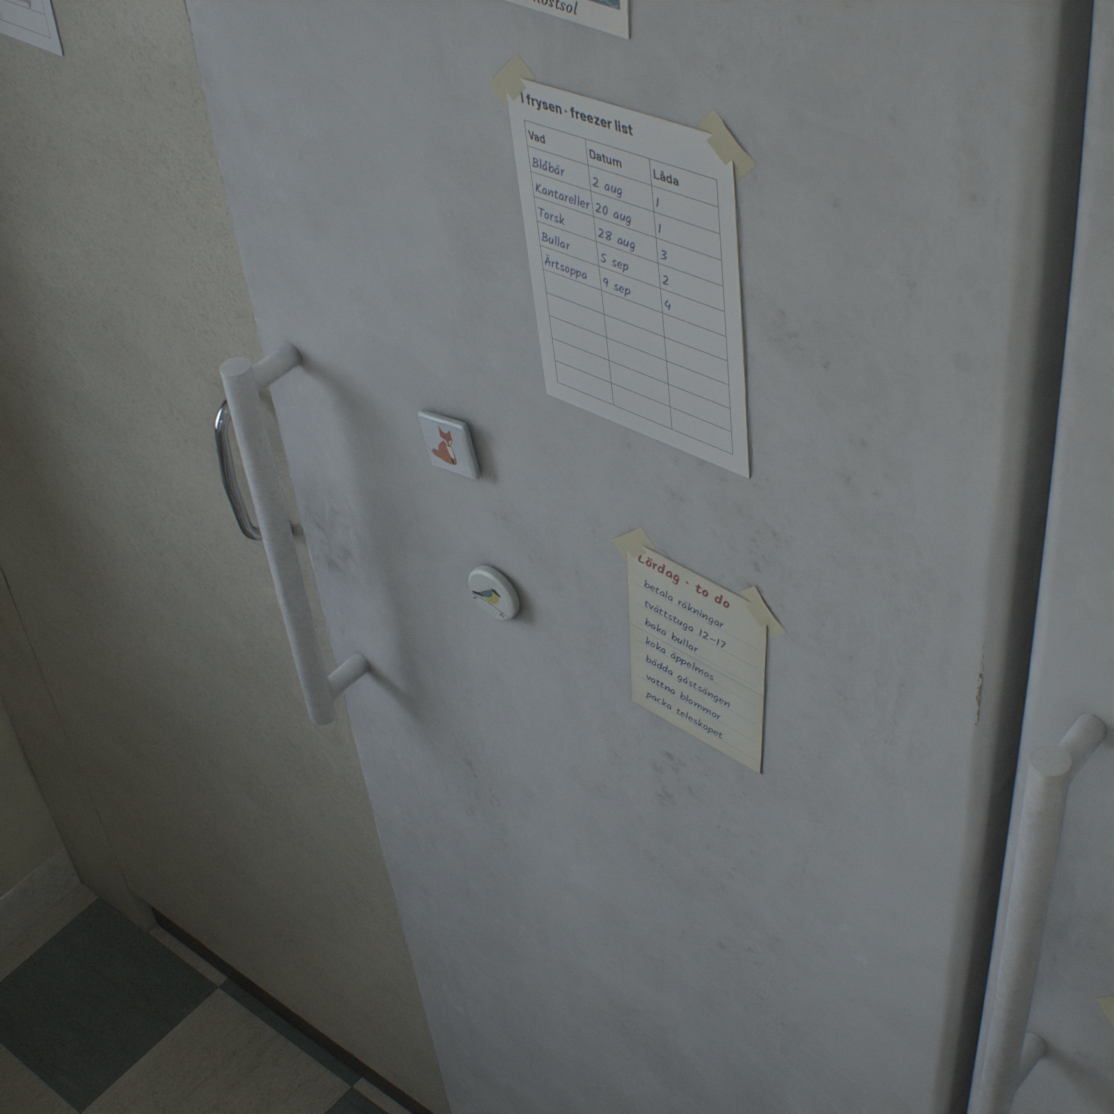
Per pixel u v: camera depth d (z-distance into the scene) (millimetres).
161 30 1186
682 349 986
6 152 1429
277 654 1621
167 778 2007
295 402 1294
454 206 1047
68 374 1583
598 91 916
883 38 780
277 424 1384
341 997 2046
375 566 1353
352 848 1765
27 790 2368
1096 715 934
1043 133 759
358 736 1543
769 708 1125
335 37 1029
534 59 933
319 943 1988
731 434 999
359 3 998
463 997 1729
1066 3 725
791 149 854
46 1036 2315
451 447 1176
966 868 1087
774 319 928
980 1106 1114
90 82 1283
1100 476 841
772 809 1188
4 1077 2270
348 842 1763
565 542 1169
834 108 822
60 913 2469
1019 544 920
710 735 1183
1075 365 815
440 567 1291
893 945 1185
